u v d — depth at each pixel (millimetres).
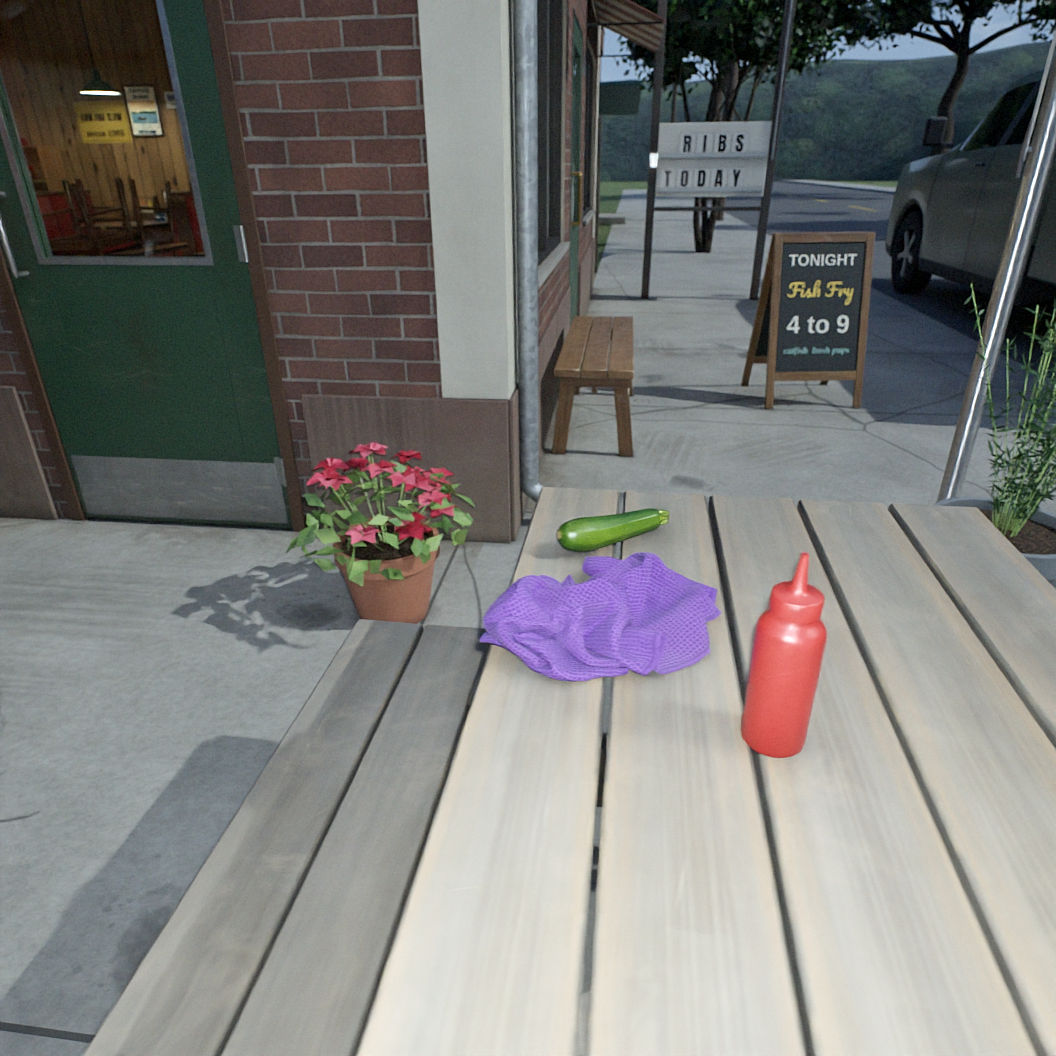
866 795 666
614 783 682
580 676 810
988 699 783
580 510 1222
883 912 562
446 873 597
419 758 1153
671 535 1137
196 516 2877
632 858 608
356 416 2584
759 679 684
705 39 10072
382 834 1023
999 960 539
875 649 866
